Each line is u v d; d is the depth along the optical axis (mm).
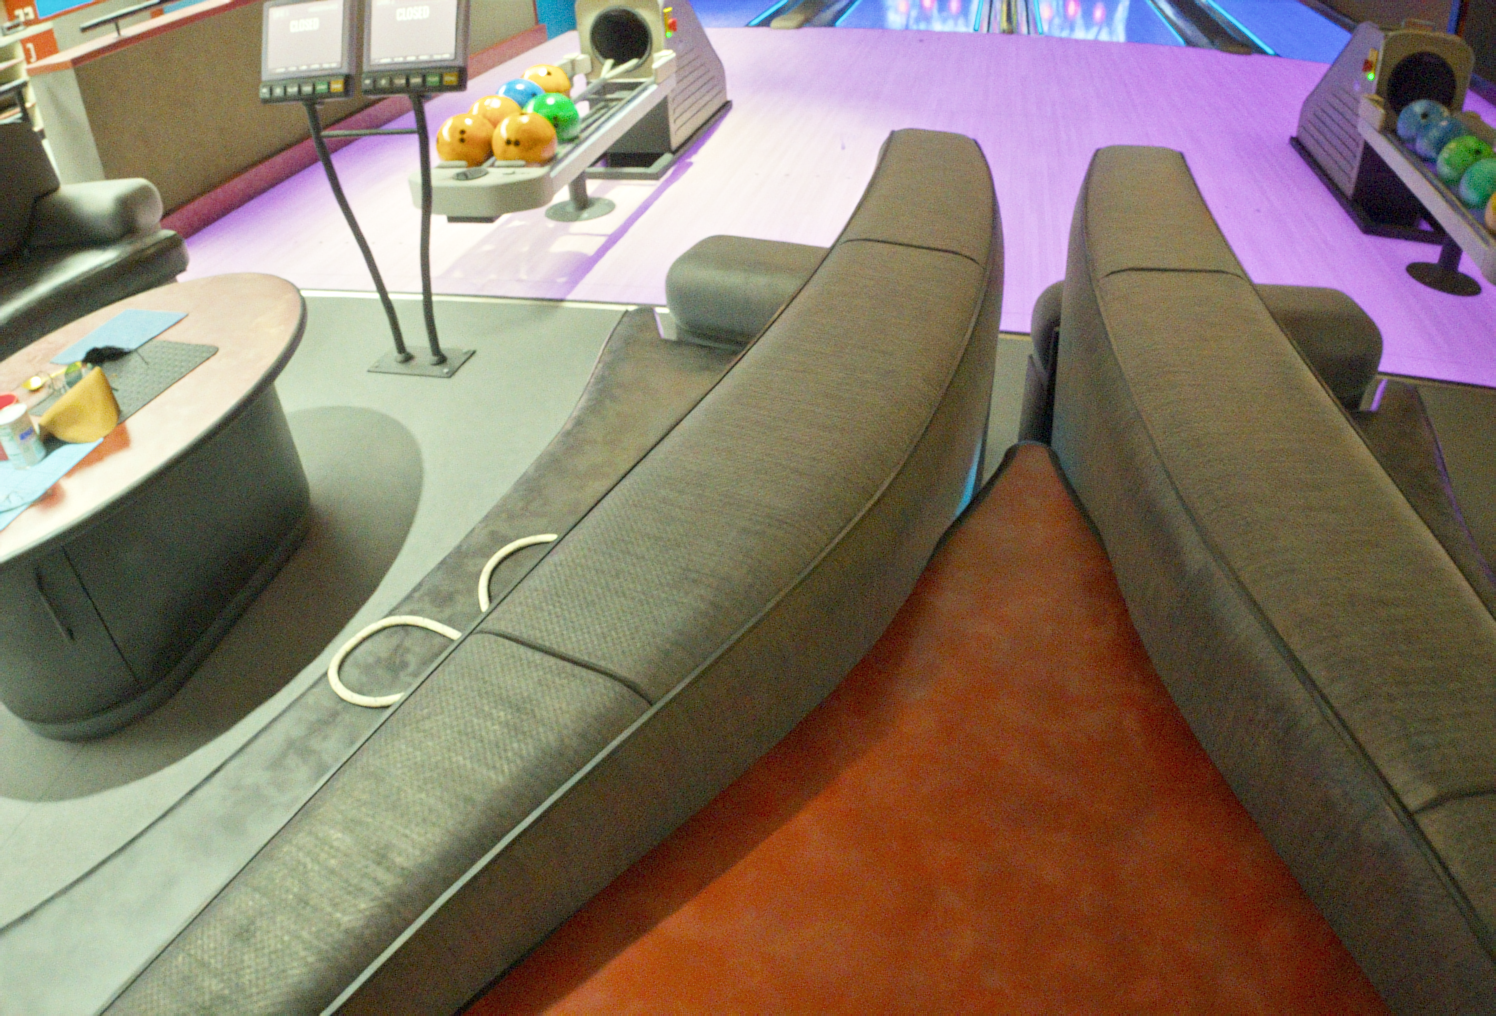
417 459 2451
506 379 2769
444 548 2148
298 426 2625
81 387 1601
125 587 1634
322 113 4939
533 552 1430
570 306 3145
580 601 646
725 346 1989
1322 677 557
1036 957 549
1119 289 985
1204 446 739
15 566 1344
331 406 2705
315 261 3656
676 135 4363
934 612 802
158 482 1518
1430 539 636
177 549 1762
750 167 4239
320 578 2080
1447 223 2644
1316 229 3498
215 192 4179
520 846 540
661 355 1903
